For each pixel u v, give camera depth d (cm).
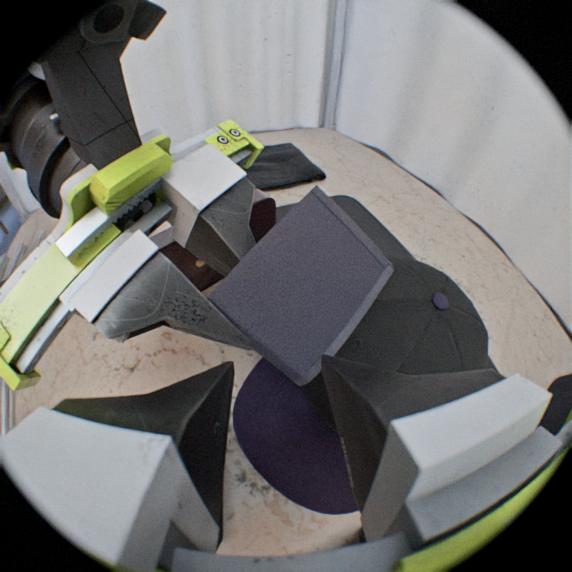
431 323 12.7
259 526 12.1
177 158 9.5
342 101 56.2
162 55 32.8
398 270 16.0
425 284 14.6
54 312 6.2
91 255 7.3
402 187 43.0
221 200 10.3
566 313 22.2
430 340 12.2
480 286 27.4
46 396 16.2
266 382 19.4
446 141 36.5
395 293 14.5
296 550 10.7
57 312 6.3
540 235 24.0
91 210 7.2
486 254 31.9
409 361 11.8
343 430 6.0
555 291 23.6
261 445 15.9
